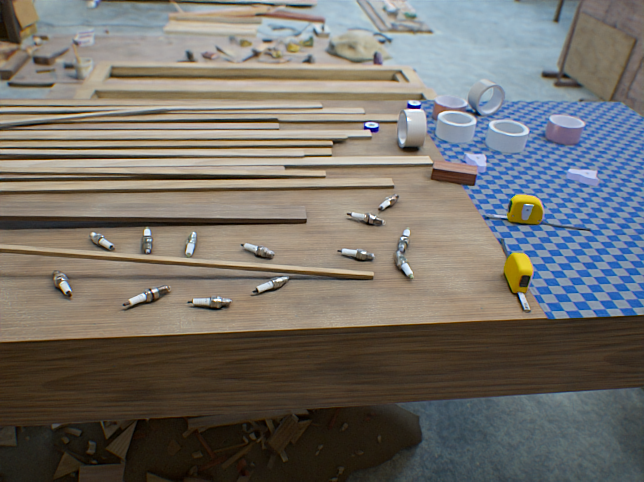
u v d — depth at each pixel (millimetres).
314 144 1421
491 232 1145
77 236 1059
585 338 997
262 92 3366
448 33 5584
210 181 1237
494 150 1468
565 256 1086
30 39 4721
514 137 1434
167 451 1427
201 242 1064
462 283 1002
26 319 872
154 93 3296
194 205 1132
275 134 1439
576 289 1003
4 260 989
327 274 984
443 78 4432
